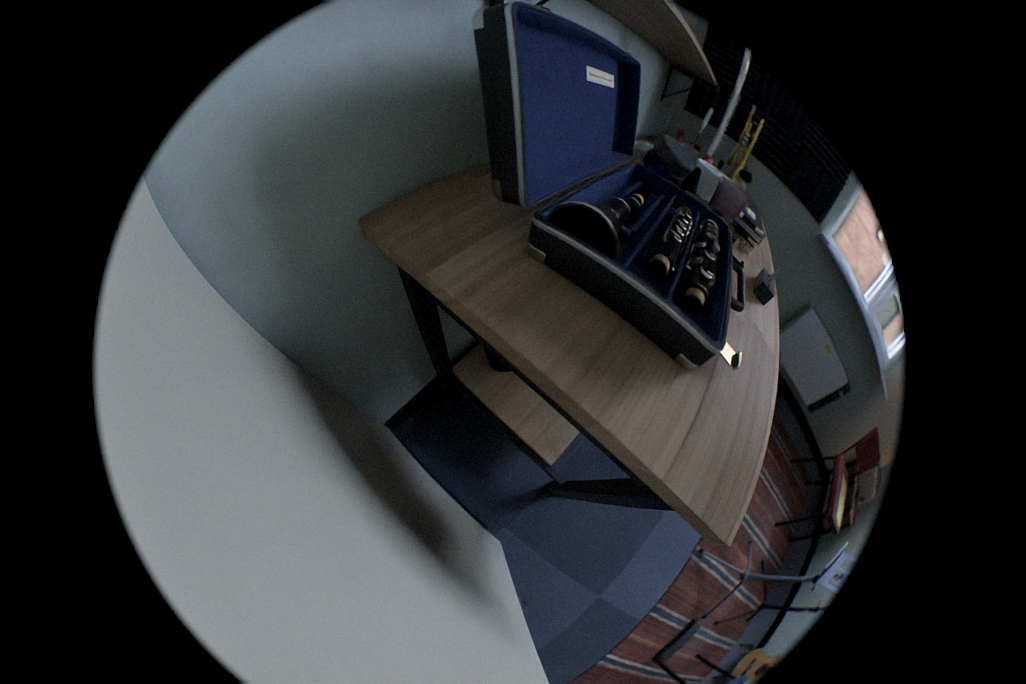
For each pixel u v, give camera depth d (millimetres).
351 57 91
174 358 69
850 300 342
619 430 200
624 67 179
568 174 262
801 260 591
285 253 245
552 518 827
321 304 357
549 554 770
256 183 144
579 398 209
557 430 781
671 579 696
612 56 150
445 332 761
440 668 78
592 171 272
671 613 608
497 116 148
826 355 608
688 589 655
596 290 240
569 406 222
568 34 95
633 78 192
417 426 934
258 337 256
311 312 349
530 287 252
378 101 174
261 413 165
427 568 216
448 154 325
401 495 374
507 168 192
